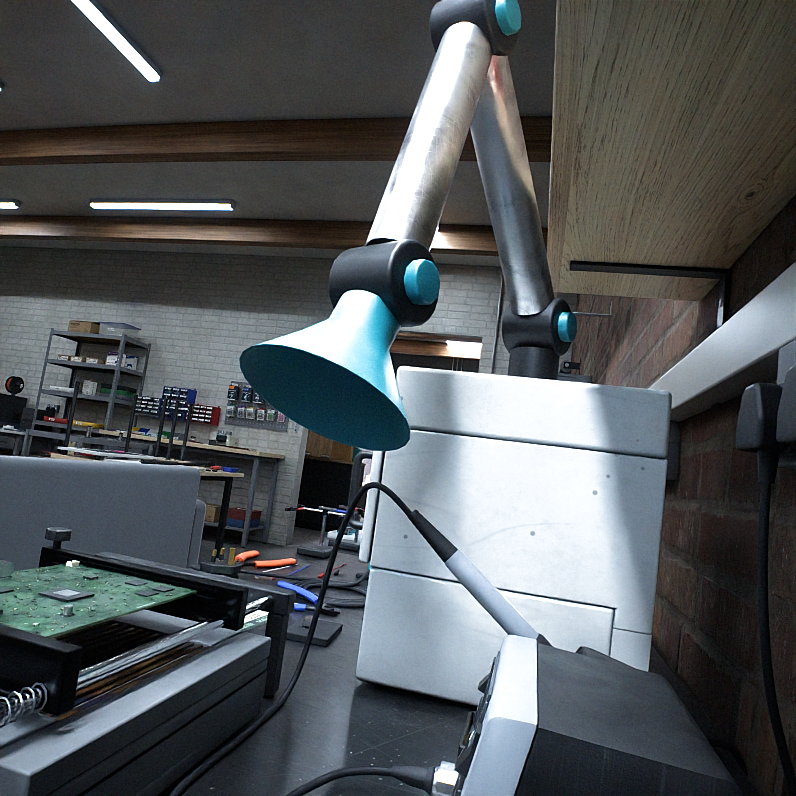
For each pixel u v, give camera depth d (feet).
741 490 1.905
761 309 1.523
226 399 20.359
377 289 1.309
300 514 24.366
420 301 1.333
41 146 13.404
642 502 1.563
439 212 1.466
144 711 0.937
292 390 1.411
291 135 11.860
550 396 1.657
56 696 0.807
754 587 1.706
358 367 1.123
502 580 1.618
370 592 1.696
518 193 1.841
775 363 1.518
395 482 1.724
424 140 1.470
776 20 1.072
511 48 1.687
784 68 1.190
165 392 20.530
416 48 9.383
